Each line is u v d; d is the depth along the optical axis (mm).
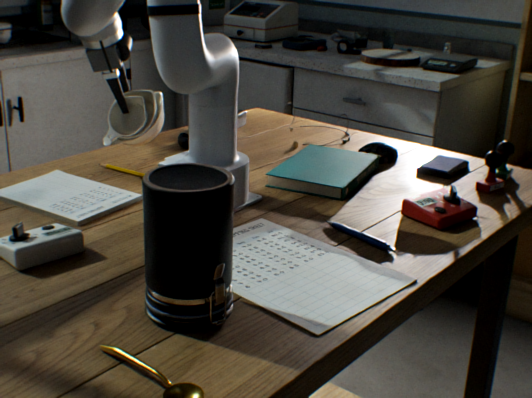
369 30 3194
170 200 794
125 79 1359
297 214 1210
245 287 960
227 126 1180
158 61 1063
